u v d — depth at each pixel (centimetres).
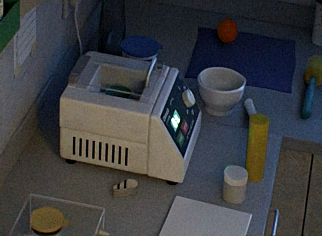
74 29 262.1
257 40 286.2
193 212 211.8
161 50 276.5
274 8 295.3
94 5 280.5
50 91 244.6
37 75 234.1
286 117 250.7
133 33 284.2
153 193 218.4
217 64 271.9
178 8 300.8
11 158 220.4
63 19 250.1
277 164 233.4
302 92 262.4
